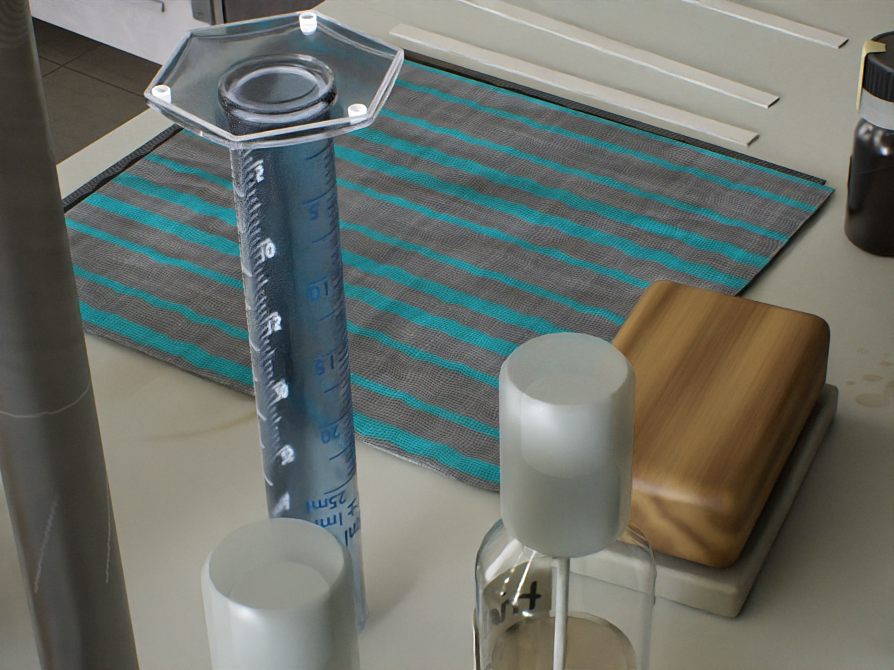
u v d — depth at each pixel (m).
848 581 0.490
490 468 0.522
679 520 0.472
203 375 0.556
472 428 0.536
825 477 0.520
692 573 0.479
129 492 0.522
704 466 0.473
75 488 0.195
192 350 0.565
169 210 0.622
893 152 0.577
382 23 0.720
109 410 0.549
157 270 0.597
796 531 0.504
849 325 0.572
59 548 0.198
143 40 2.363
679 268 0.592
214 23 2.269
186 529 0.510
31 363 0.185
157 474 0.527
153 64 2.543
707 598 0.479
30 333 0.183
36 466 0.192
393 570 0.497
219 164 0.643
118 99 2.476
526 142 0.649
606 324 0.571
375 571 0.496
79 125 2.429
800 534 0.504
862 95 0.576
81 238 0.611
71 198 0.631
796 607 0.483
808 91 0.675
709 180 0.629
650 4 0.727
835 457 0.527
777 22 0.712
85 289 0.589
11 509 0.198
